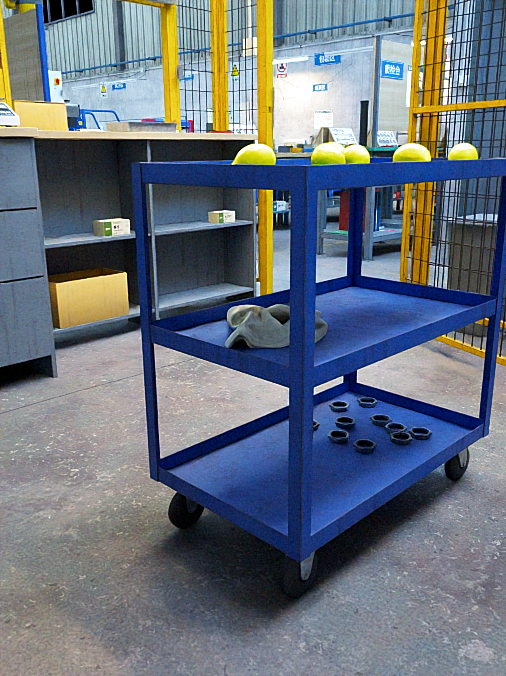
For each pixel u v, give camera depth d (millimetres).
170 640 1146
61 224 2925
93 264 3084
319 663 1092
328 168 998
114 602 1243
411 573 1321
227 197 3565
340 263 4888
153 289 3080
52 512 1554
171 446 1895
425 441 1615
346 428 1689
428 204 2781
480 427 1622
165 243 3367
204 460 1525
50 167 2834
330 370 1108
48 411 2156
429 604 1231
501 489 1643
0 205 2176
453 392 2296
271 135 3363
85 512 1553
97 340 2957
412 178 1174
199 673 1073
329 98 11643
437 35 2600
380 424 1702
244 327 1306
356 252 1833
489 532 1460
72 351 2797
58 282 2934
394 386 2358
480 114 5211
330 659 1101
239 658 1104
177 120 3342
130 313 3033
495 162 1398
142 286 1318
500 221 1521
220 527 1487
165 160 3265
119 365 2611
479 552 1388
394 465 1494
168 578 1312
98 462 1801
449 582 1293
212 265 3634
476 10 5005
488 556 1374
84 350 2810
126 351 2792
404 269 2853
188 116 14399
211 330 1418
